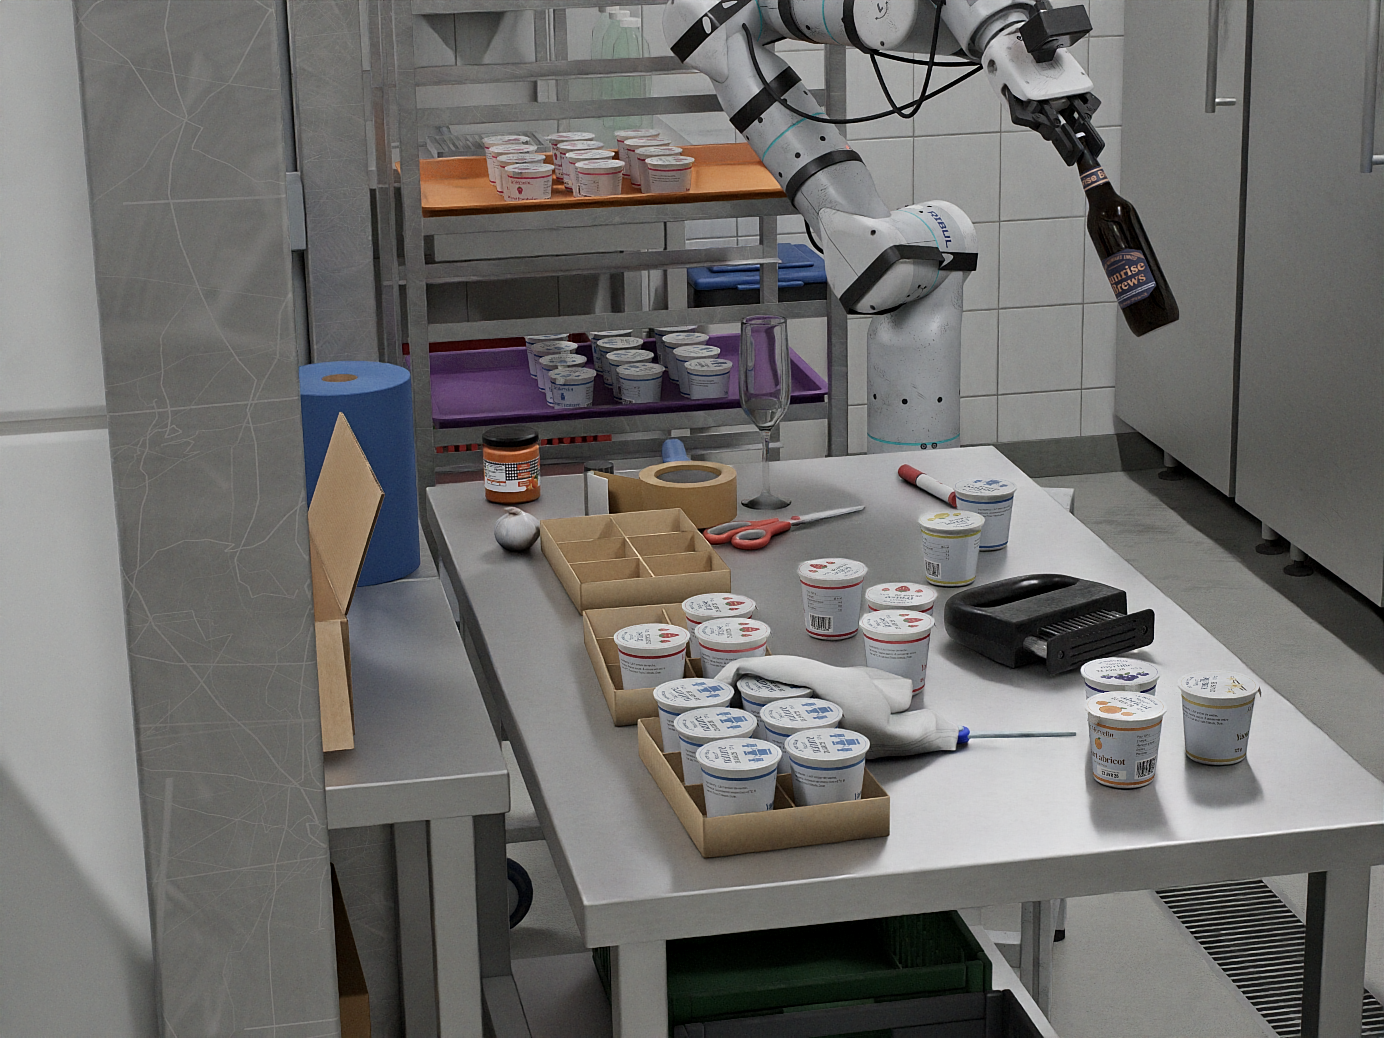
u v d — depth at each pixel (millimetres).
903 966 3296
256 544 657
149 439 645
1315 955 2335
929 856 2211
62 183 632
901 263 3498
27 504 652
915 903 2196
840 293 3554
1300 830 2247
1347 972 2328
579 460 4331
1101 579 2879
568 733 2487
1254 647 5209
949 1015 2872
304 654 667
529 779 2435
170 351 640
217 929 683
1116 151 6168
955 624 2675
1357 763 2380
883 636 2536
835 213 3540
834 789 2240
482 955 3376
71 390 646
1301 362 5242
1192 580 5601
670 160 3895
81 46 617
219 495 652
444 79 4143
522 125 5685
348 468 2603
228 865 678
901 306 3623
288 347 645
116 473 646
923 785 2353
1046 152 6137
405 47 3679
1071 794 2327
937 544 2849
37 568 656
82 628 663
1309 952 2347
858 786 2254
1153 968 3925
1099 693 2404
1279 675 5061
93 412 649
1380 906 4107
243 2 621
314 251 3384
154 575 654
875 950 3396
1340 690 4980
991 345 6240
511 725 2545
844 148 3573
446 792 2398
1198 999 3831
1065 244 6206
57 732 669
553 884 4243
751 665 2399
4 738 666
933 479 3190
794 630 2744
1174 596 5506
